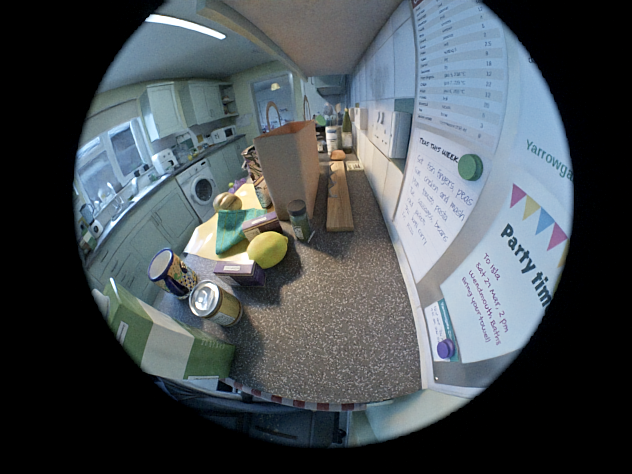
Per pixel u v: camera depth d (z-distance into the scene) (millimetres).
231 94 2470
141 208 753
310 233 342
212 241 345
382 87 301
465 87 72
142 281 587
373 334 163
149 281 673
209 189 1848
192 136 1843
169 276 165
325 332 175
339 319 192
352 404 90
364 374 109
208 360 79
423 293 158
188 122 1648
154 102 812
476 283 73
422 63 119
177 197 1264
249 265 222
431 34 76
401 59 175
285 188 346
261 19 140
